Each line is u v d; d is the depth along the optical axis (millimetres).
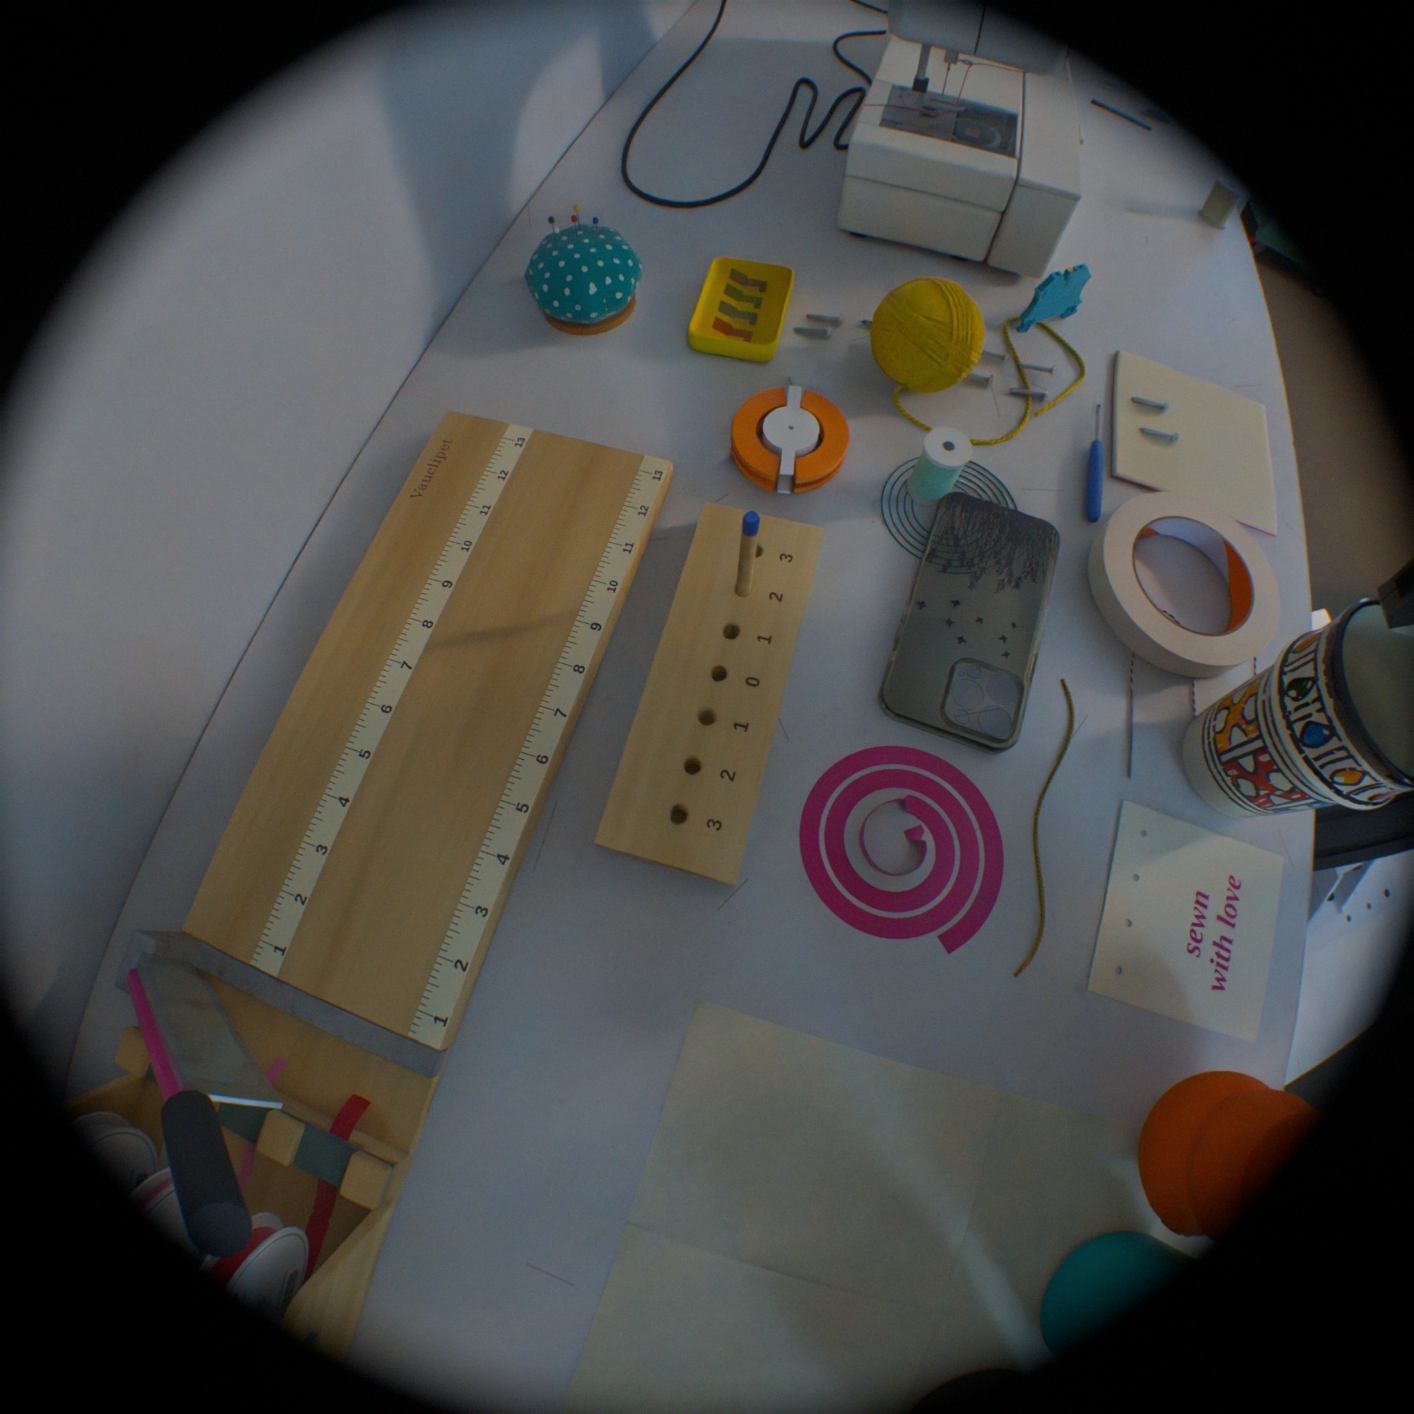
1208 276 467
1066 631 361
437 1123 285
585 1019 300
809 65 574
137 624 293
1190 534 373
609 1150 281
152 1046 201
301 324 333
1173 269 468
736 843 308
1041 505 390
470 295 461
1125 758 336
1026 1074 287
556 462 382
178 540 303
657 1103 288
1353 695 277
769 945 310
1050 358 431
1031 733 342
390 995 286
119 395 247
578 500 372
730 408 418
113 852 309
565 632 345
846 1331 252
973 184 402
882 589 372
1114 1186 267
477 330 448
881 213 444
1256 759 277
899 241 460
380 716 331
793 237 475
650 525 373
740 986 304
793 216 484
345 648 344
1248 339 442
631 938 312
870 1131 281
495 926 308
